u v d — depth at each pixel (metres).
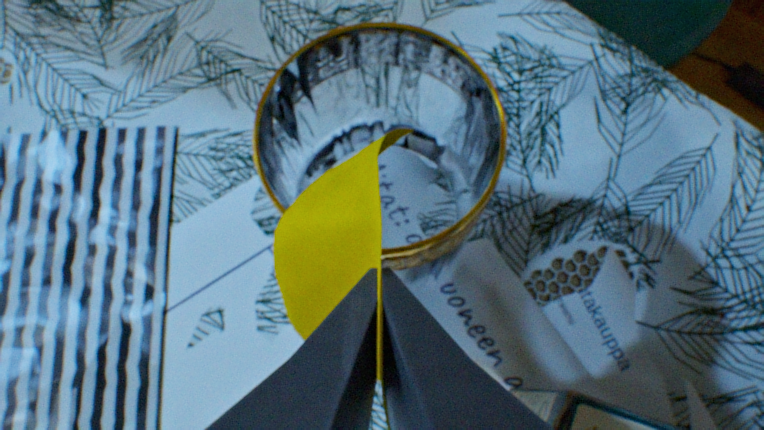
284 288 0.179
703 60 1.134
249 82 0.289
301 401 0.079
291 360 0.089
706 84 1.118
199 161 0.276
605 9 0.637
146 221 0.266
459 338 0.249
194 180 0.274
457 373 0.086
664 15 0.633
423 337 0.096
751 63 1.130
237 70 0.291
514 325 0.250
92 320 0.253
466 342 0.248
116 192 0.271
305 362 0.089
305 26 0.295
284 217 0.163
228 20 0.299
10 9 0.304
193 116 0.284
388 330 0.104
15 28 0.300
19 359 0.249
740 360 0.244
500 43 0.286
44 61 0.294
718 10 0.634
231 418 0.076
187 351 0.250
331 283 0.162
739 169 0.264
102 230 0.265
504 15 0.290
